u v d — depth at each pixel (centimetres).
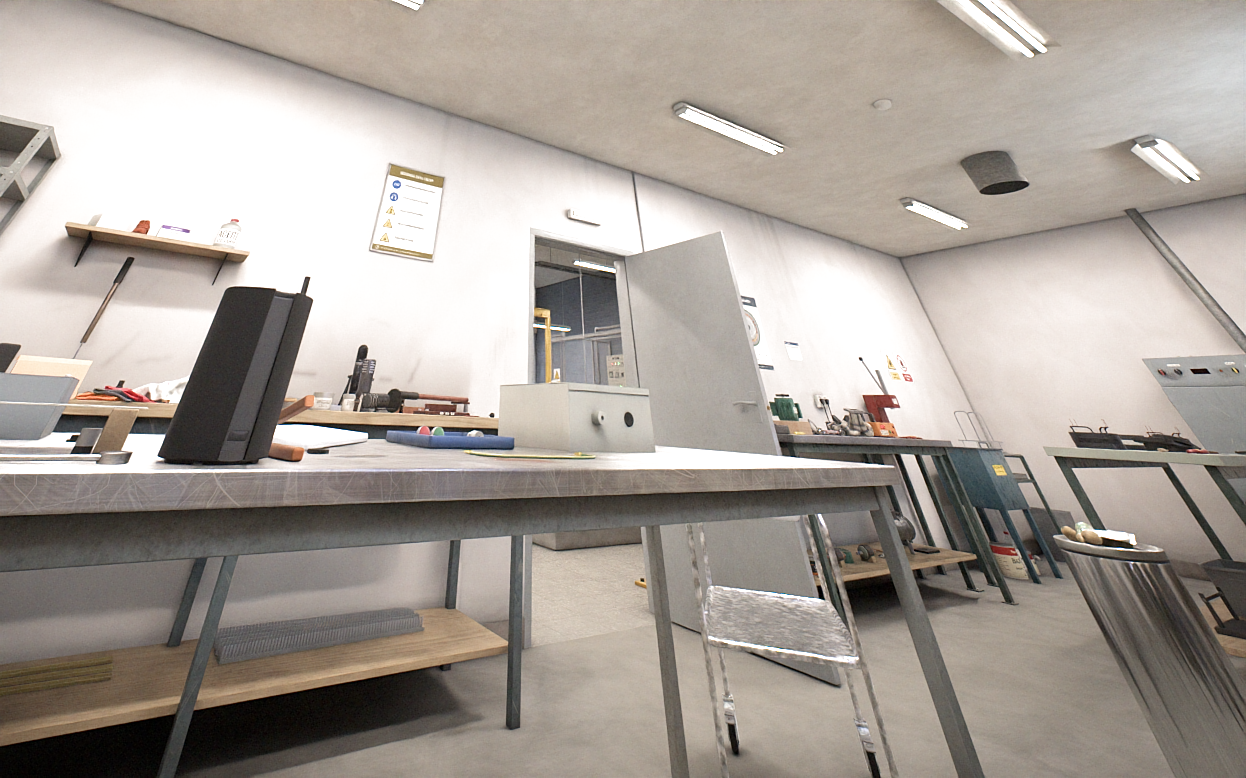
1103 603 166.6
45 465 46.0
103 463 48.4
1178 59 303.7
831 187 482.1
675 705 112.0
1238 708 144.7
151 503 45.2
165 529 46.9
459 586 231.2
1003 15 266.5
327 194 302.3
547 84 351.8
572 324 1141.9
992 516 464.7
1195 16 272.9
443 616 211.2
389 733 165.7
